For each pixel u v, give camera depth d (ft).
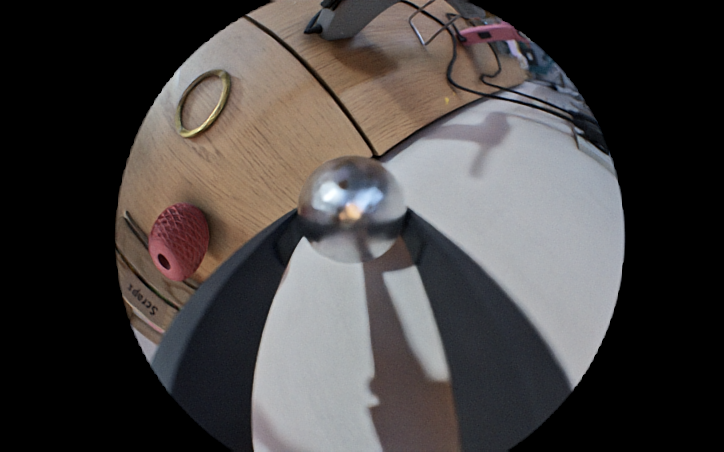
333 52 0.191
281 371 0.250
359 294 0.287
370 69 0.277
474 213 0.239
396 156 0.548
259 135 0.287
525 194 0.178
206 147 0.193
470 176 0.289
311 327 0.299
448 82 0.366
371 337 0.220
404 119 0.449
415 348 0.173
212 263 0.392
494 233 0.196
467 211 0.251
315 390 0.185
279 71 0.176
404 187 0.401
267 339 0.358
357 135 0.430
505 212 0.197
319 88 0.276
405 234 0.181
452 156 0.364
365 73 0.284
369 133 0.441
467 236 0.227
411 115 0.446
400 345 0.188
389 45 0.205
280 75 0.188
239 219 0.393
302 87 0.252
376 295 0.266
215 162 0.244
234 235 0.408
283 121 0.299
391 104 0.394
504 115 0.324
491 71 0.296
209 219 0.317
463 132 0.407
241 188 0.346
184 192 0.201
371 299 0.266
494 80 0.356
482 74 0.326
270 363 0.285
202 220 0.268
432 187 0.341
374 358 0.192
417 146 0.511
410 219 0.174
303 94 0.270
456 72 0.325
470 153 0.328
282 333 0.337
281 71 0.179
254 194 0.382
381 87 0.338
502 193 0.216
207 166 0.230
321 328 0.283
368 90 0.334
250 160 0.316
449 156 0.371
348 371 0.194
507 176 0.222
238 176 0.320
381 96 0.362
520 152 0.216
